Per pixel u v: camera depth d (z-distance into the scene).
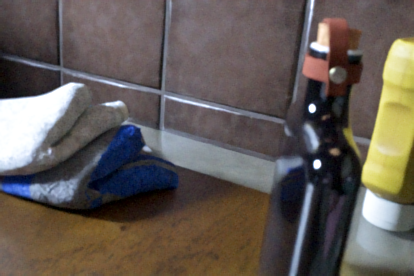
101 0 0.546
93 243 0.313
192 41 0.506
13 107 0.396
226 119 0.513
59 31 0.591
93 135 0.369
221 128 0.519
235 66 0.491
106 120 0.382
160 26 0.519
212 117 0.520
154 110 0.554
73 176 0.339
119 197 0.360
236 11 0.474
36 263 0.288
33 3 0.595
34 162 0.334
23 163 0.337
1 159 0.345
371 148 0.353
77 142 0.358
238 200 0.390
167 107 0.544
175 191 0.394
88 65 0.581
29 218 0.334
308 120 0.232
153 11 0.518
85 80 0.590
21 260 0.289
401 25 0.408
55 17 0.585
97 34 0.562
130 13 0.533
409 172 0.339
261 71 0.479
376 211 0.371
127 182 0.365
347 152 0.205
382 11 0.412
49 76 0.616
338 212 0.204
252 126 0.501
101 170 0.351
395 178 0.341
